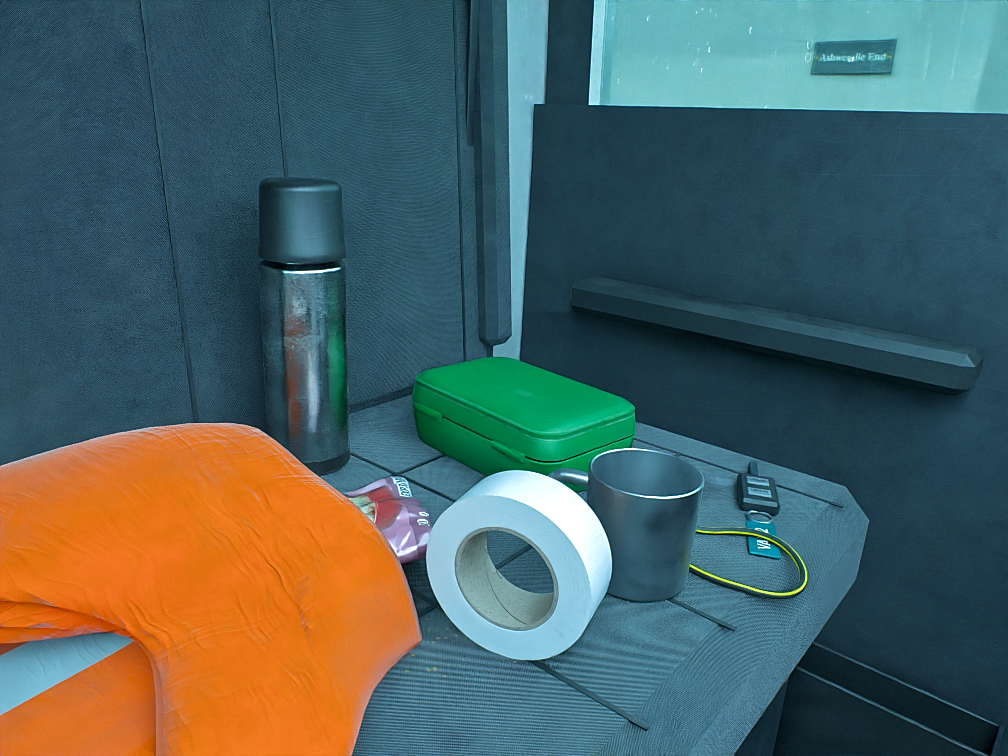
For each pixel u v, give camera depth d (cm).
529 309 106.7
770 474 74.7
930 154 70.9
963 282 71.4
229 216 67.9
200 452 48.8
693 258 88.8
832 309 79.7
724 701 47.5
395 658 44.1
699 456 78.1
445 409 72.6
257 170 69.4
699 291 89.2
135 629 41.8
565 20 95.2
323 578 45.0
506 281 96.1
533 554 58.2
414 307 87.5
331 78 74.0
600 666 46.3
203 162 65.3
